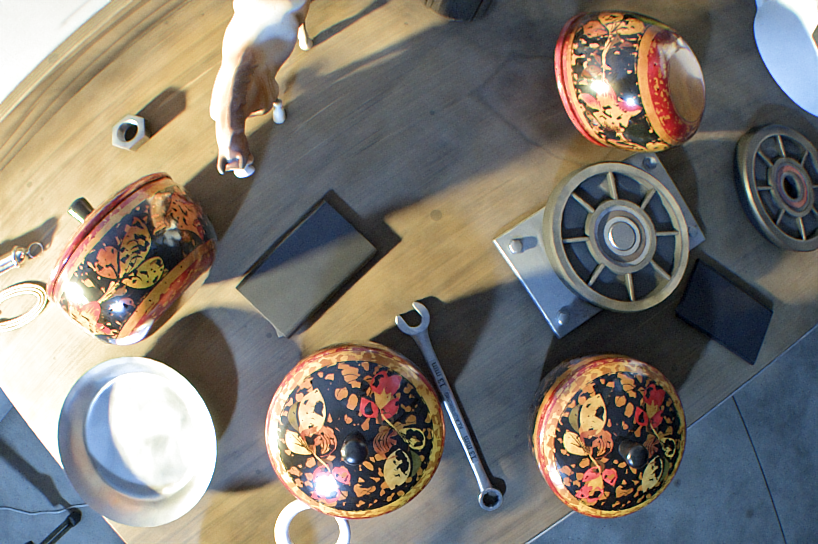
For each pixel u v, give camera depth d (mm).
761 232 445
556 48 334
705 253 464
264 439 522
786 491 1538
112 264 342
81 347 484
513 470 539
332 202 449
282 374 502
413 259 469
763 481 1523
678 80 310
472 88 412
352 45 394
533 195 449
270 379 503
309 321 486
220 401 509
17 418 1400
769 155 408
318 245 455
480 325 491
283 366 499
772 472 1514
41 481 1468
